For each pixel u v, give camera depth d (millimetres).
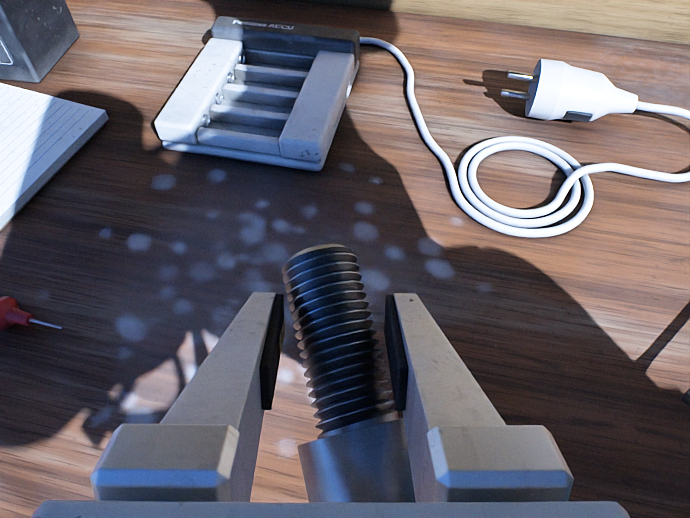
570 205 306
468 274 285
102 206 318
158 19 441
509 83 382
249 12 445
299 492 221
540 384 247
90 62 407
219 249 297
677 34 408
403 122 358
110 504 63
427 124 357
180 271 289
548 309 271
